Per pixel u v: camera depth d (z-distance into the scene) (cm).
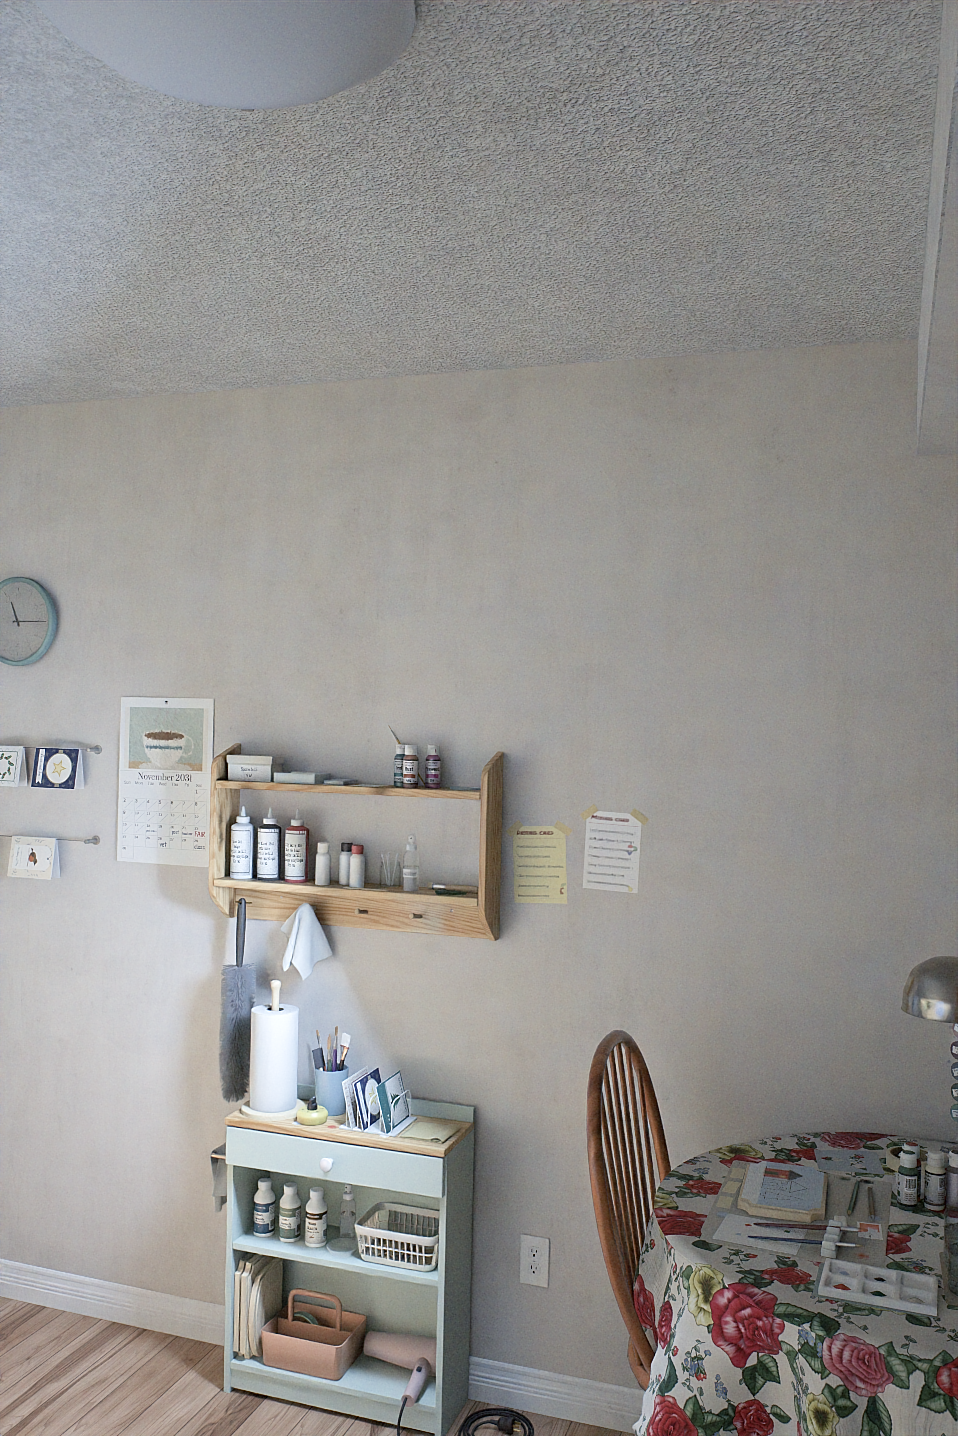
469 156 175.0
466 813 283.5
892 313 237.2
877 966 253.7
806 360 259.7
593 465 274.6
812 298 230.1
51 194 190.6
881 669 254.2
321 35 130.7
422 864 287.0
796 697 259.7
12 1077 324.4
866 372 255.7
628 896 271.0
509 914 279.9
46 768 316.1
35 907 322.5
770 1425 181.6
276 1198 296.3
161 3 124.3
